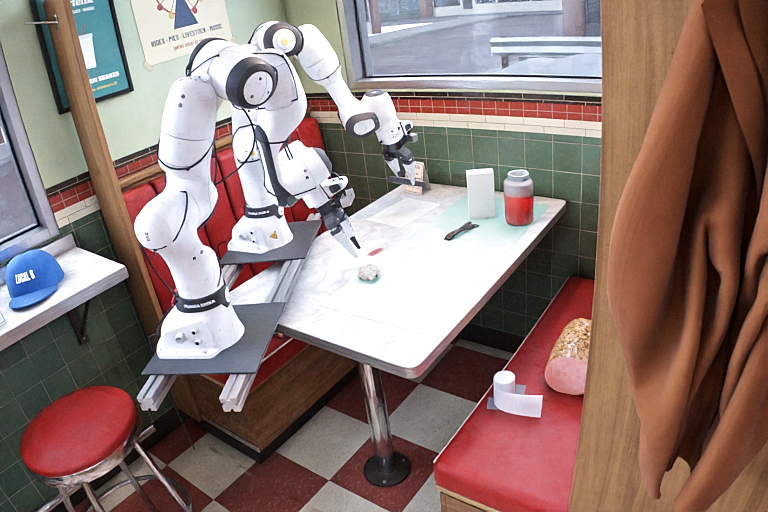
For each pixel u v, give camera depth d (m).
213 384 1.865
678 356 0.607
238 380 1.152
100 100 1.672
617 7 0.597
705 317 0.602
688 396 0.635
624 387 0.836
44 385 1.690
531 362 1.587
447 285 1.474
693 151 0.505
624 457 0.896
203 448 2.079
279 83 1.105
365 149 2.360
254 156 1.536
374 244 1.770
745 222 0.553
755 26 0.443
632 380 0.679
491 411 1.430
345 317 1.401
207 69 1.015
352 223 1.953
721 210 0.522
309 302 1.493
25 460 1.194
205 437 2.136
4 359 1.560
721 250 0.536
